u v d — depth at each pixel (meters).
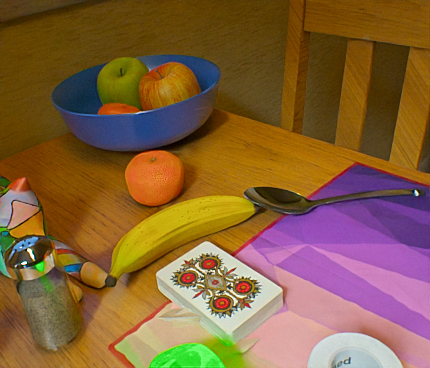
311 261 0.397
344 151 0.552
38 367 0.334
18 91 0.637
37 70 0.646
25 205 0.398
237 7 0.870
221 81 0.903
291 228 0.438
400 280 0.369
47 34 0.640
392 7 0.589
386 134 1.499
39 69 0.648
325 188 0.489
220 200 0.437
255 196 0.452
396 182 0.485
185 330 0.347
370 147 1.448
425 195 0.459
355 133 0.688
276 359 0.319
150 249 0.394
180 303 0.361
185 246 0.433
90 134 0.550
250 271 0.369
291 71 0.730
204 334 0.343
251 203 0.442
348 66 0.664
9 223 0.388
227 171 0.540
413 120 0.616
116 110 0.574
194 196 0.503
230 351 0.322
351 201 0.465
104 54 0.710
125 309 0.373
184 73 0.582
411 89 0.606
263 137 0.604
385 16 0.599
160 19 0.760
